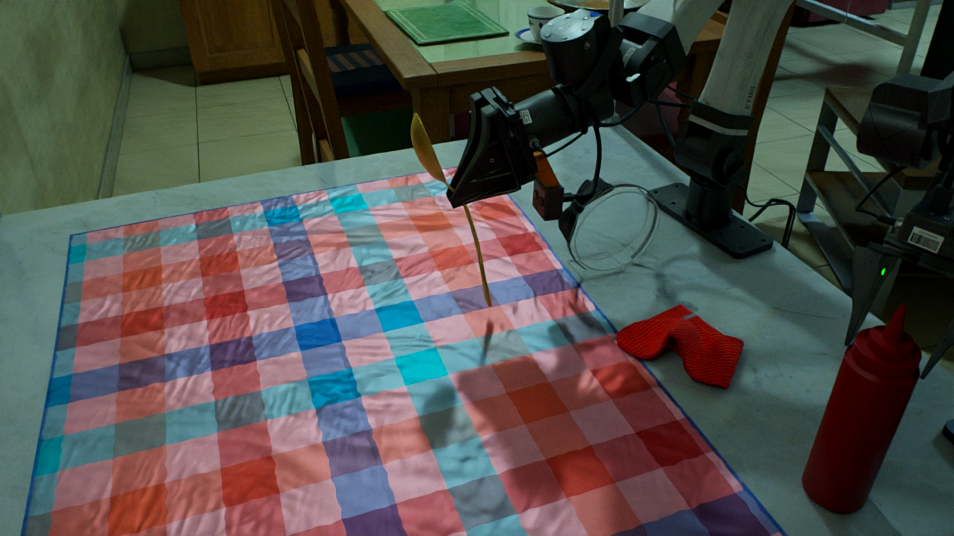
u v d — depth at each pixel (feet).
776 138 9.790
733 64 3.008
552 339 2.766
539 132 2.594
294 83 7.177
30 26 6.666
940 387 2.519
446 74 4.832
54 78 7.187
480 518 2.102
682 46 2.677
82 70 8.565
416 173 3.940
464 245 3.329
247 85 11.790
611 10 4.168
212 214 3.602
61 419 2.450
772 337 2.760
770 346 2.717
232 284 3.098
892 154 2.002
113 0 11.847
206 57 11.472
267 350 2.736
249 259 3.258
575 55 2.454
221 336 2.808
